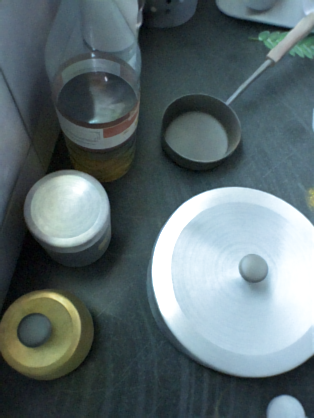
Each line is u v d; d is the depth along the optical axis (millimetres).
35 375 309
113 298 415
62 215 344
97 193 356
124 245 439
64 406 371
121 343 397
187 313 344
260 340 340
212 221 381
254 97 537
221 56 562
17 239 407
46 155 451
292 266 369
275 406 381
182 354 398
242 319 345
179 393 383
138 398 379
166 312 343
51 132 453
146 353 395
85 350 349
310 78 558
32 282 415
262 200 394
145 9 550
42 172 450
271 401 372
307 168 498
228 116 488
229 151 478
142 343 399
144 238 444
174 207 462
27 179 401
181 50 561
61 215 344
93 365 387
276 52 488
